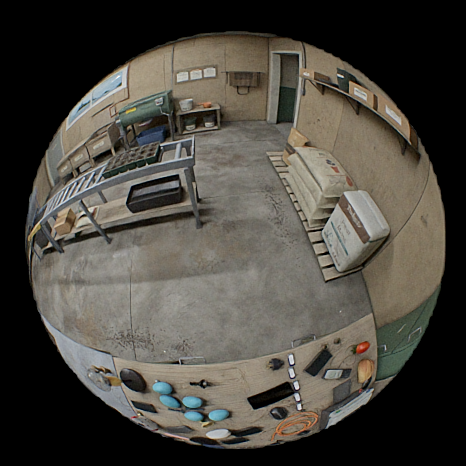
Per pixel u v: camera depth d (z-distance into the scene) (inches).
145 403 14.71
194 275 64.36
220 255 68.65
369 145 43.52
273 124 135.58
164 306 57.84
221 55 73.29
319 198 59.02
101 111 82.11
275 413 14.97
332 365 19.71
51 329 15.56
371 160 45.75
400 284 38.59
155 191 65.51
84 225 61.33
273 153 100.04
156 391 16.06
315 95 60.61
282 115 136.47
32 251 59.82
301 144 77.66
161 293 60.34
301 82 64.11
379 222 41.63
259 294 60.74
